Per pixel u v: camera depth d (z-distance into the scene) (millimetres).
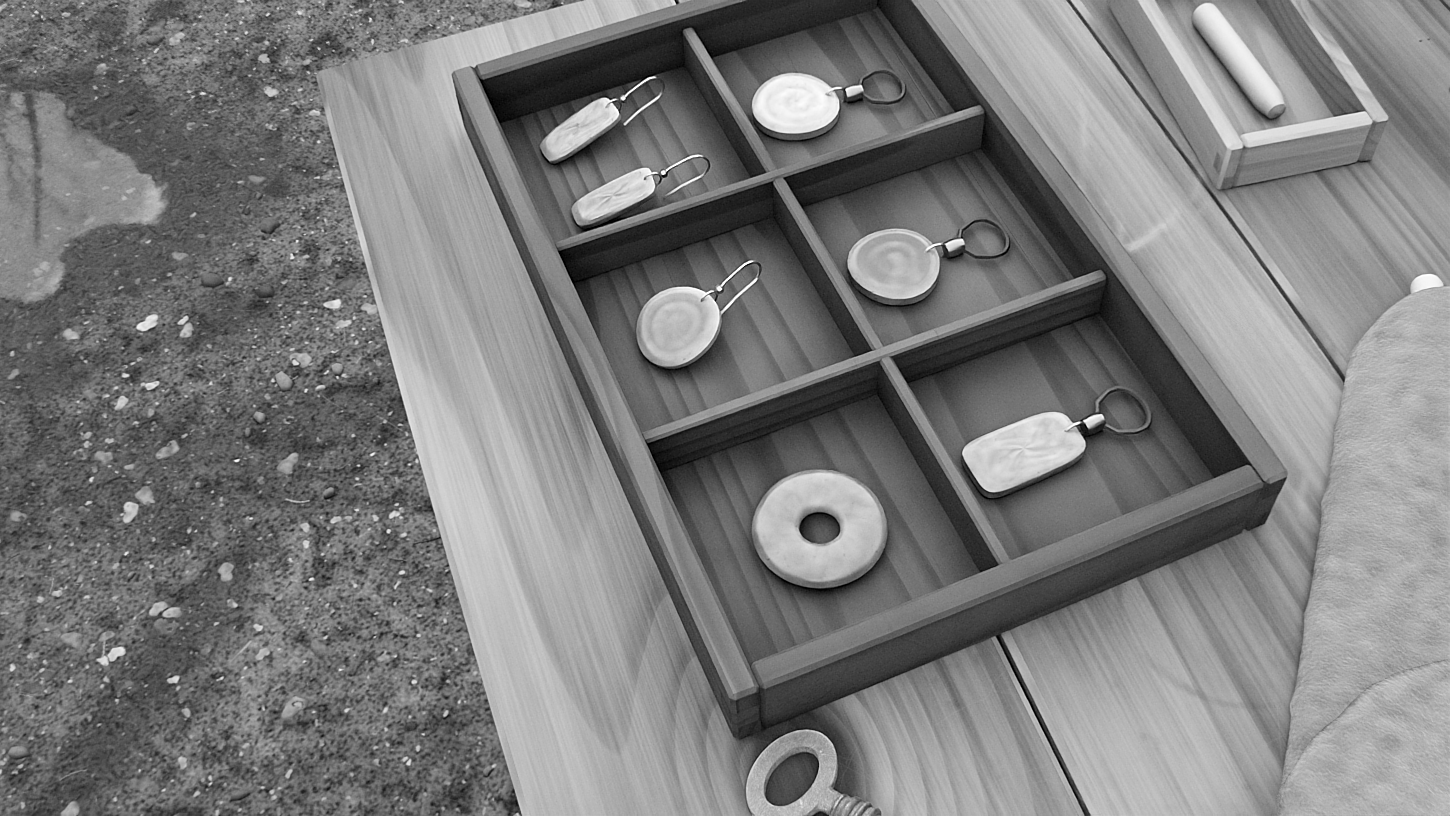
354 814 1180
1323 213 501
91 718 1232
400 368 476
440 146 531
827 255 467
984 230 494
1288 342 471
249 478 1365
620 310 480
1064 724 401
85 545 1329
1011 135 489
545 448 457
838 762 397
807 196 499
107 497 1358
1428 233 495
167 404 1416
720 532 433
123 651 1267
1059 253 486
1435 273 485
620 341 473
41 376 1440
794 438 450
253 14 1735
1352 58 544
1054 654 413
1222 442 426
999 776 393
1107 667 410
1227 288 484
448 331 484
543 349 478
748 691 380
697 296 467
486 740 1213
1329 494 433
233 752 1212
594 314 480
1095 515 432
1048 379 460
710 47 542
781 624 415
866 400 457
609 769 398
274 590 1298
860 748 399
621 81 537
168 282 1503
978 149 515
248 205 1560
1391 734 370
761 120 520
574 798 393
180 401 1417
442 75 552
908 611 391
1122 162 517
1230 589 422
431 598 1289
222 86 1666
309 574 1306
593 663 416
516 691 411
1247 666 408
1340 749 368
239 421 1402
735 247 494
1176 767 392
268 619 1282
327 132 1617
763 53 546
